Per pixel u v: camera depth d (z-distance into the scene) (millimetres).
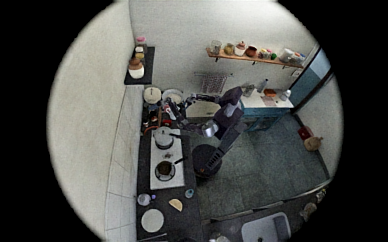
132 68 990
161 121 1699
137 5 1057
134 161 1239
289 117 3278
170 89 1970
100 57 641
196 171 1977
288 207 1278
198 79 1941
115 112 861
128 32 1124
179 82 1938
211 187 2084
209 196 2003
